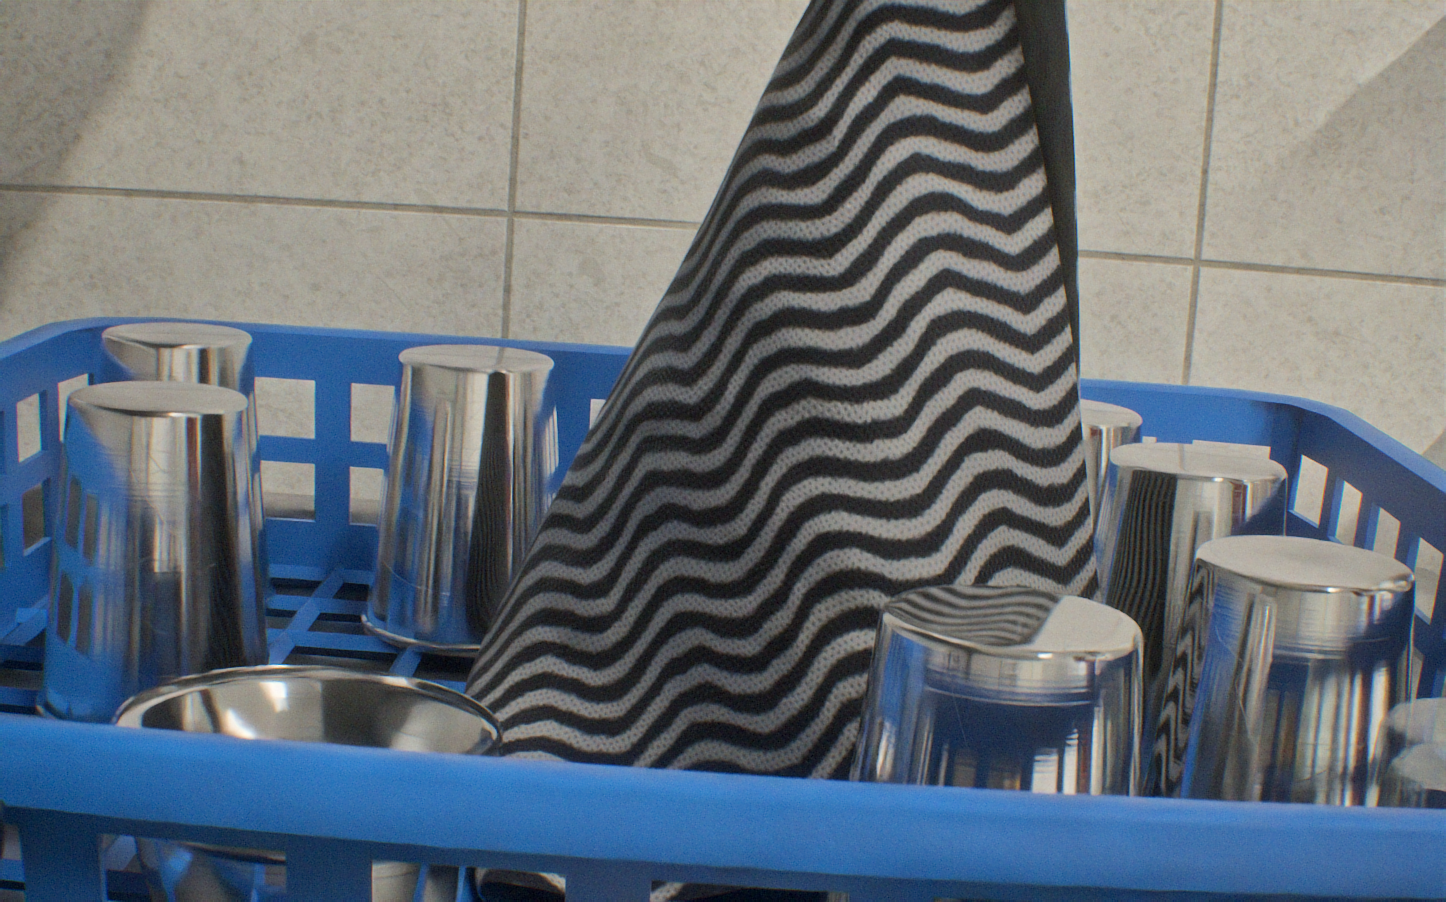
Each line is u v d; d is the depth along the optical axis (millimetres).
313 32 899
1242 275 916
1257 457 635
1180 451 636
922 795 336
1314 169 908
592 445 587
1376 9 895
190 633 600
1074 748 408
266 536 761
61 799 334
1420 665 811
